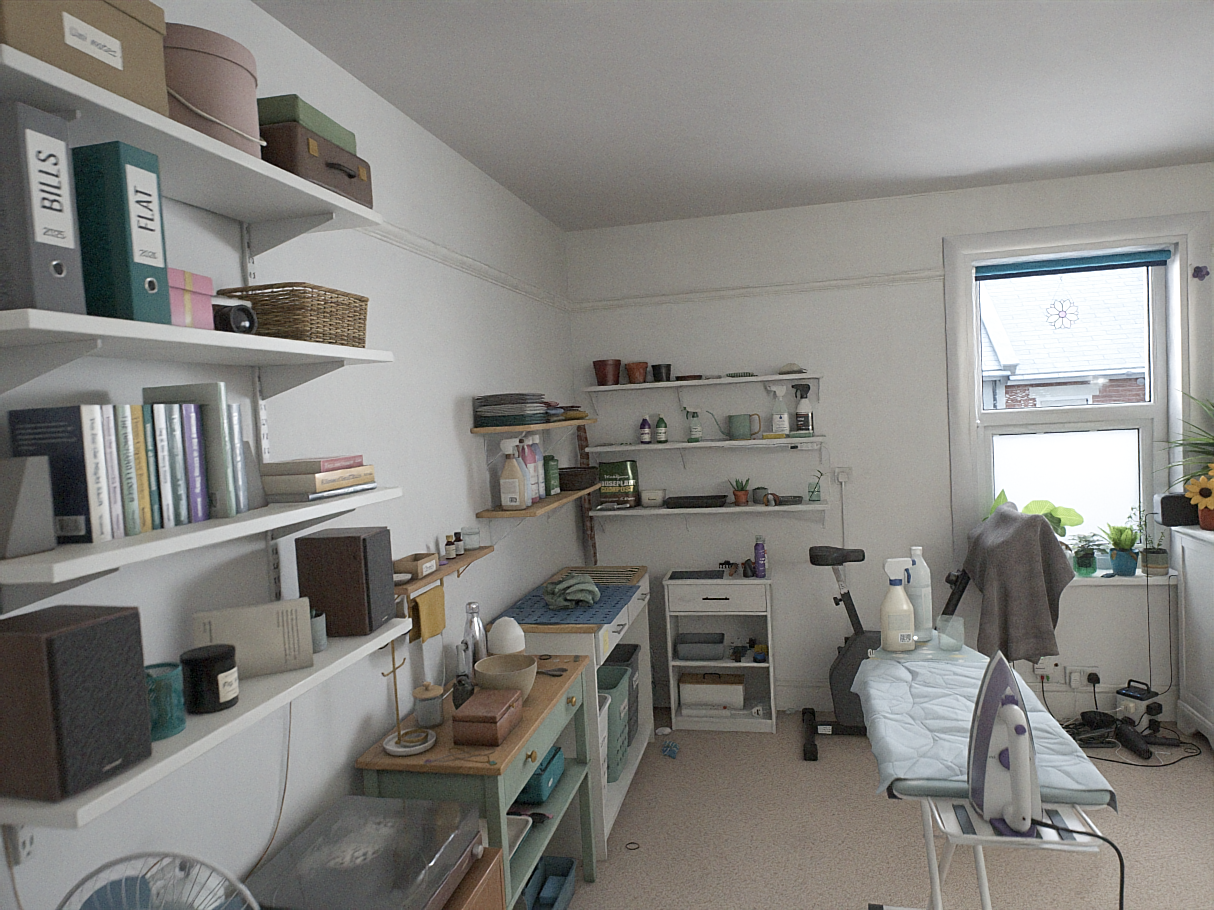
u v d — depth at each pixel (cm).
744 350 410.2
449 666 264.5
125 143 111.4
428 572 231.7
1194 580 351.2
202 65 130.5
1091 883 258.1
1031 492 400.6
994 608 335.6
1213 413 365.6
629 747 360.2
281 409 183.4
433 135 270.1
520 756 208.9
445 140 275.7
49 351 111.3
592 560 435.6
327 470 163.3
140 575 142.1
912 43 219.9
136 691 110.7
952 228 384.7
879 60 229.9
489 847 185.2
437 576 232.7
